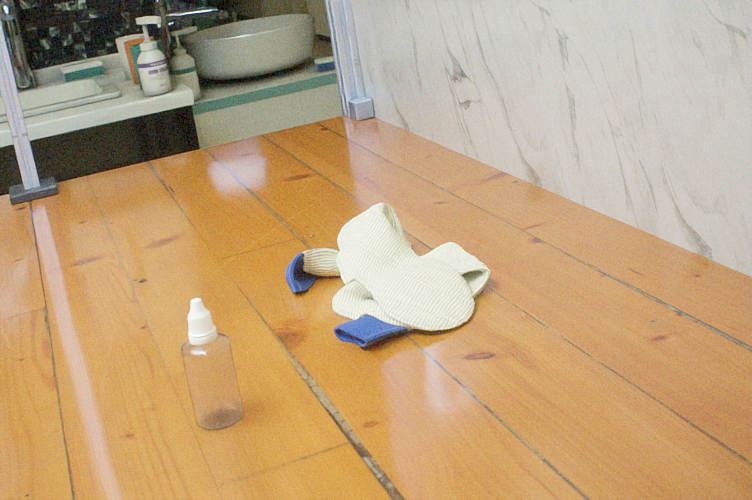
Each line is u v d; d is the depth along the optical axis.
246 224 1.031
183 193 1.191
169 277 0.914
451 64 1.128
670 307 0.688
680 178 0.768
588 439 0.549
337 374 0.674
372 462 0.563
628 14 0.784
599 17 0.824
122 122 1.955
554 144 0.945
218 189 1.182
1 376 0.760
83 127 1.903
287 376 0.683
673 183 0.778
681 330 0.653
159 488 0.572
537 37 0.929
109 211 1.167
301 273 0.857
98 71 2.325
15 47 2.258
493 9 1.000
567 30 0.876
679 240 0.788
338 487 0.544
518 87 0.987
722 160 0.716
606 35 0.820
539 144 0.973
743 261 0.719
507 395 0.610
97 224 1.122
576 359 0.639
